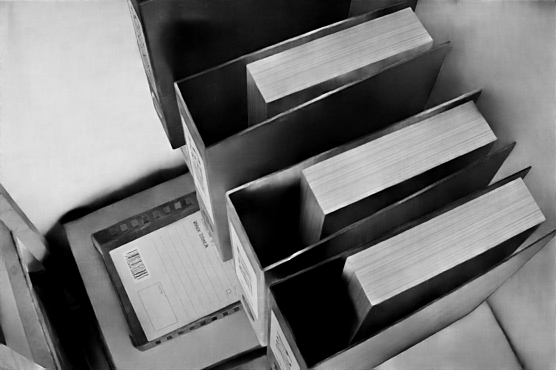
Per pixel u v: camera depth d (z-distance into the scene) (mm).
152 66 730
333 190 575
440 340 814
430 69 653
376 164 585
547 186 612
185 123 628
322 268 547
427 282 559
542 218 568
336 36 636
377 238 546
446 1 654
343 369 624
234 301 1405
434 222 565
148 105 1287
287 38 809
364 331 644
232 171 635
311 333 788
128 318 1385
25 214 1427
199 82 613
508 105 624
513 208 571
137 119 1311
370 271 547
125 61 1139
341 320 666
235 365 1662
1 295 1195
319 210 577
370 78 608
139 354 1361
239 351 1369
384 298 539
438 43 706
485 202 573
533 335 747
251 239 678
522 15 545
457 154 590
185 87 610
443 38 691
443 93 741
